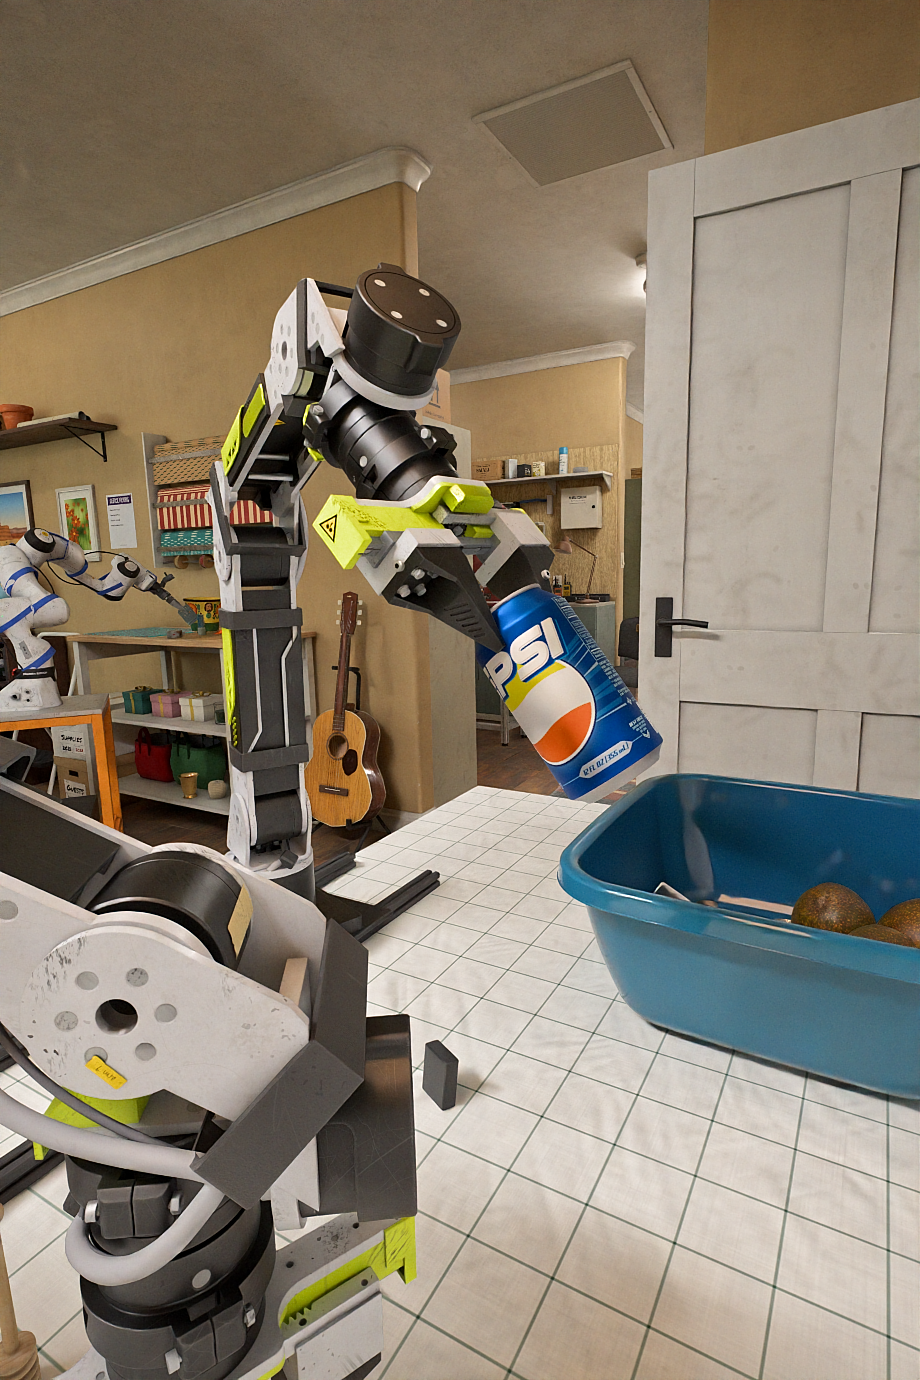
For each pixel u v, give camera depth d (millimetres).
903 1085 523
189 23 2046
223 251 3201
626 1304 403
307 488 3181
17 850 229
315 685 3341
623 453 5244
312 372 468
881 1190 472
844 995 514
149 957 210
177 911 230
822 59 1609
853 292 1523
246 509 3235
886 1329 387
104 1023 216
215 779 3366
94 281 3625
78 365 3800
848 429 1567
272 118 2481
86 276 3629
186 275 3331
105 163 2729
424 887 905
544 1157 504
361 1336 294
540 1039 630
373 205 2801
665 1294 408
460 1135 525
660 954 583
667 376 1718
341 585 3174
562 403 5344
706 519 1743
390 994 702
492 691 5515
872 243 1494
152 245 3349
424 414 3146
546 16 2049
